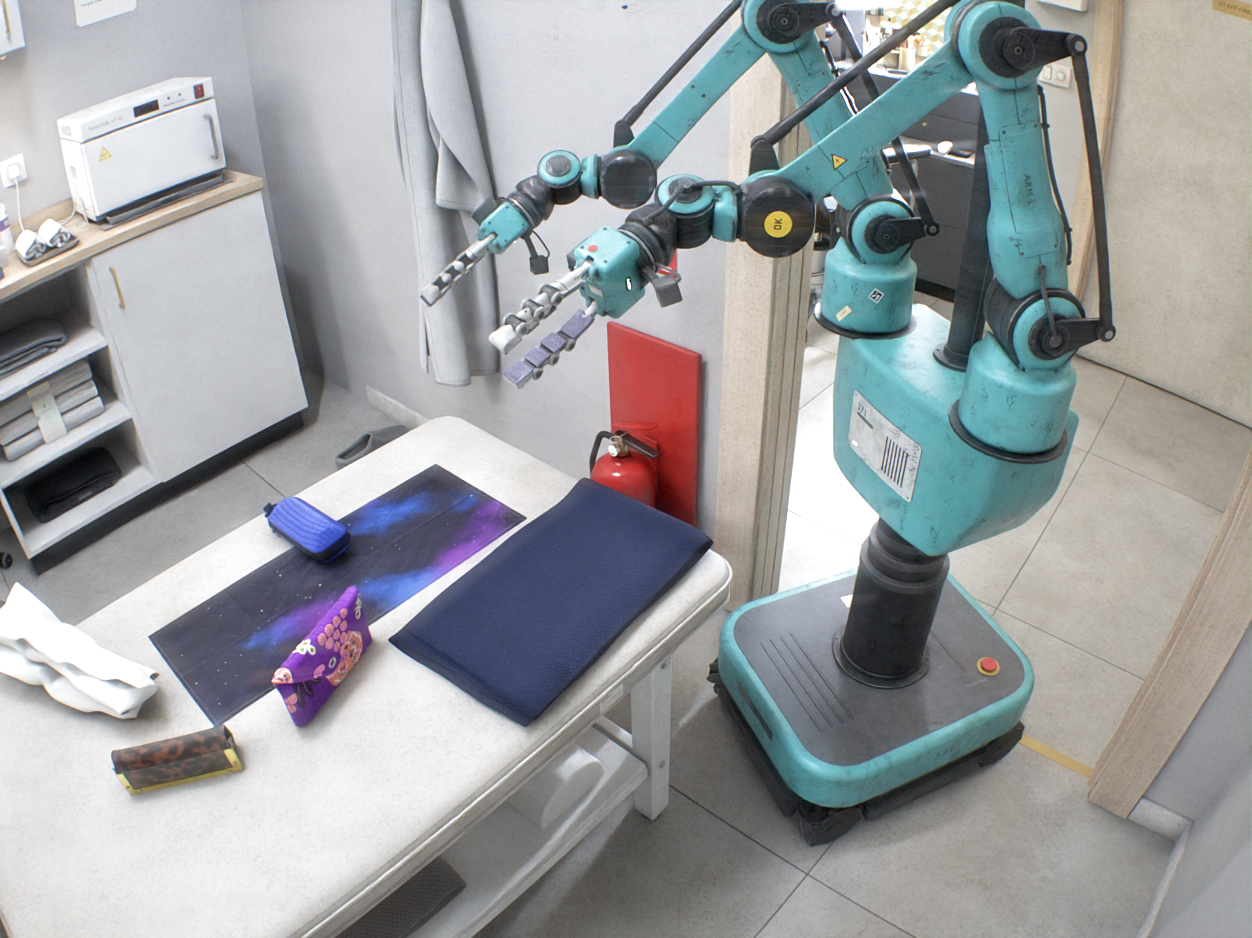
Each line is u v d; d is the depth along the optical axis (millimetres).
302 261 2757
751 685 1542
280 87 2363
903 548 1366
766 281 1514
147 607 1176
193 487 2495
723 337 1648
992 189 889
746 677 1559
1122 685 1751
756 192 877
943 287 3460
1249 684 1152
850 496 2387
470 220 1931
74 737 957
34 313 2187
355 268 2525
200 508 2406
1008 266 915
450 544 1290
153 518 2368
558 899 1428
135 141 1962
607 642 1105
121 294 1992
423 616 1136
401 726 1007
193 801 896
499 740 1000
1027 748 1642
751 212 882
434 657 1082
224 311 2303
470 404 2421
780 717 1473
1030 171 844
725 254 1566
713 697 1818
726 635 1646
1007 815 1511
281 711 1021
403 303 2422
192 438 2369
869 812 1481
